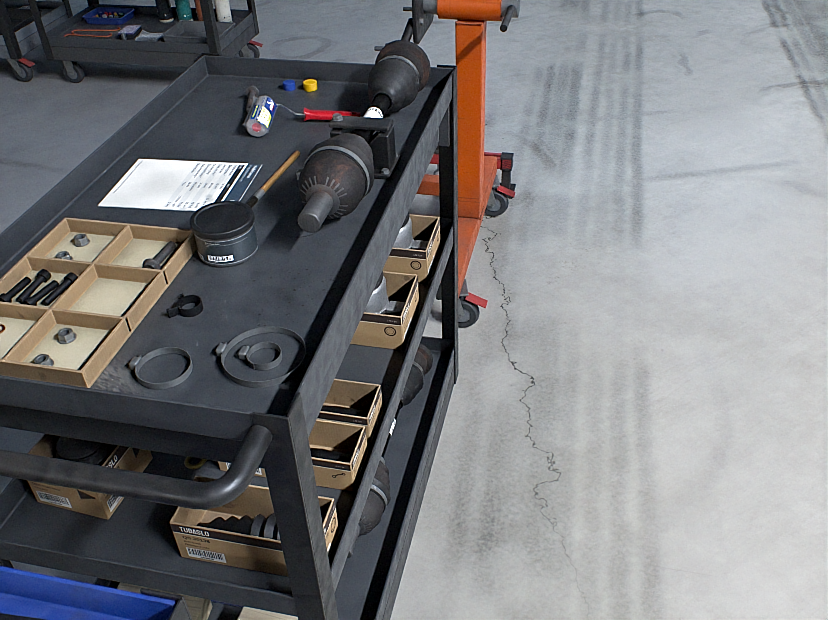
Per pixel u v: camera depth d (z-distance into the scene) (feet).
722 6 14.174
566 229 8.767
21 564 5.667
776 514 5.759
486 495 5.988
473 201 7.724
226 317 3.257
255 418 2.638
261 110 4.521
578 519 5.789
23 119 11.544
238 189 4.064
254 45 12.720
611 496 5.938
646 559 5.511
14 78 12.777
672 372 6.946
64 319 3.217
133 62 11.875
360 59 12.860
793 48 12.545
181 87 4.959
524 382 6.918
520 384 6.900
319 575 3.158
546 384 6.889
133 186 4.128
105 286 3.432
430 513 5.879
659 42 12.951
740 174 9.556
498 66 12.422
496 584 5.403
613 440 6.365
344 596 4.640
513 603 5.289
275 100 4.913
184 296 3.313
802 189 9.236
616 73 12.040
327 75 5.079
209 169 4.242
